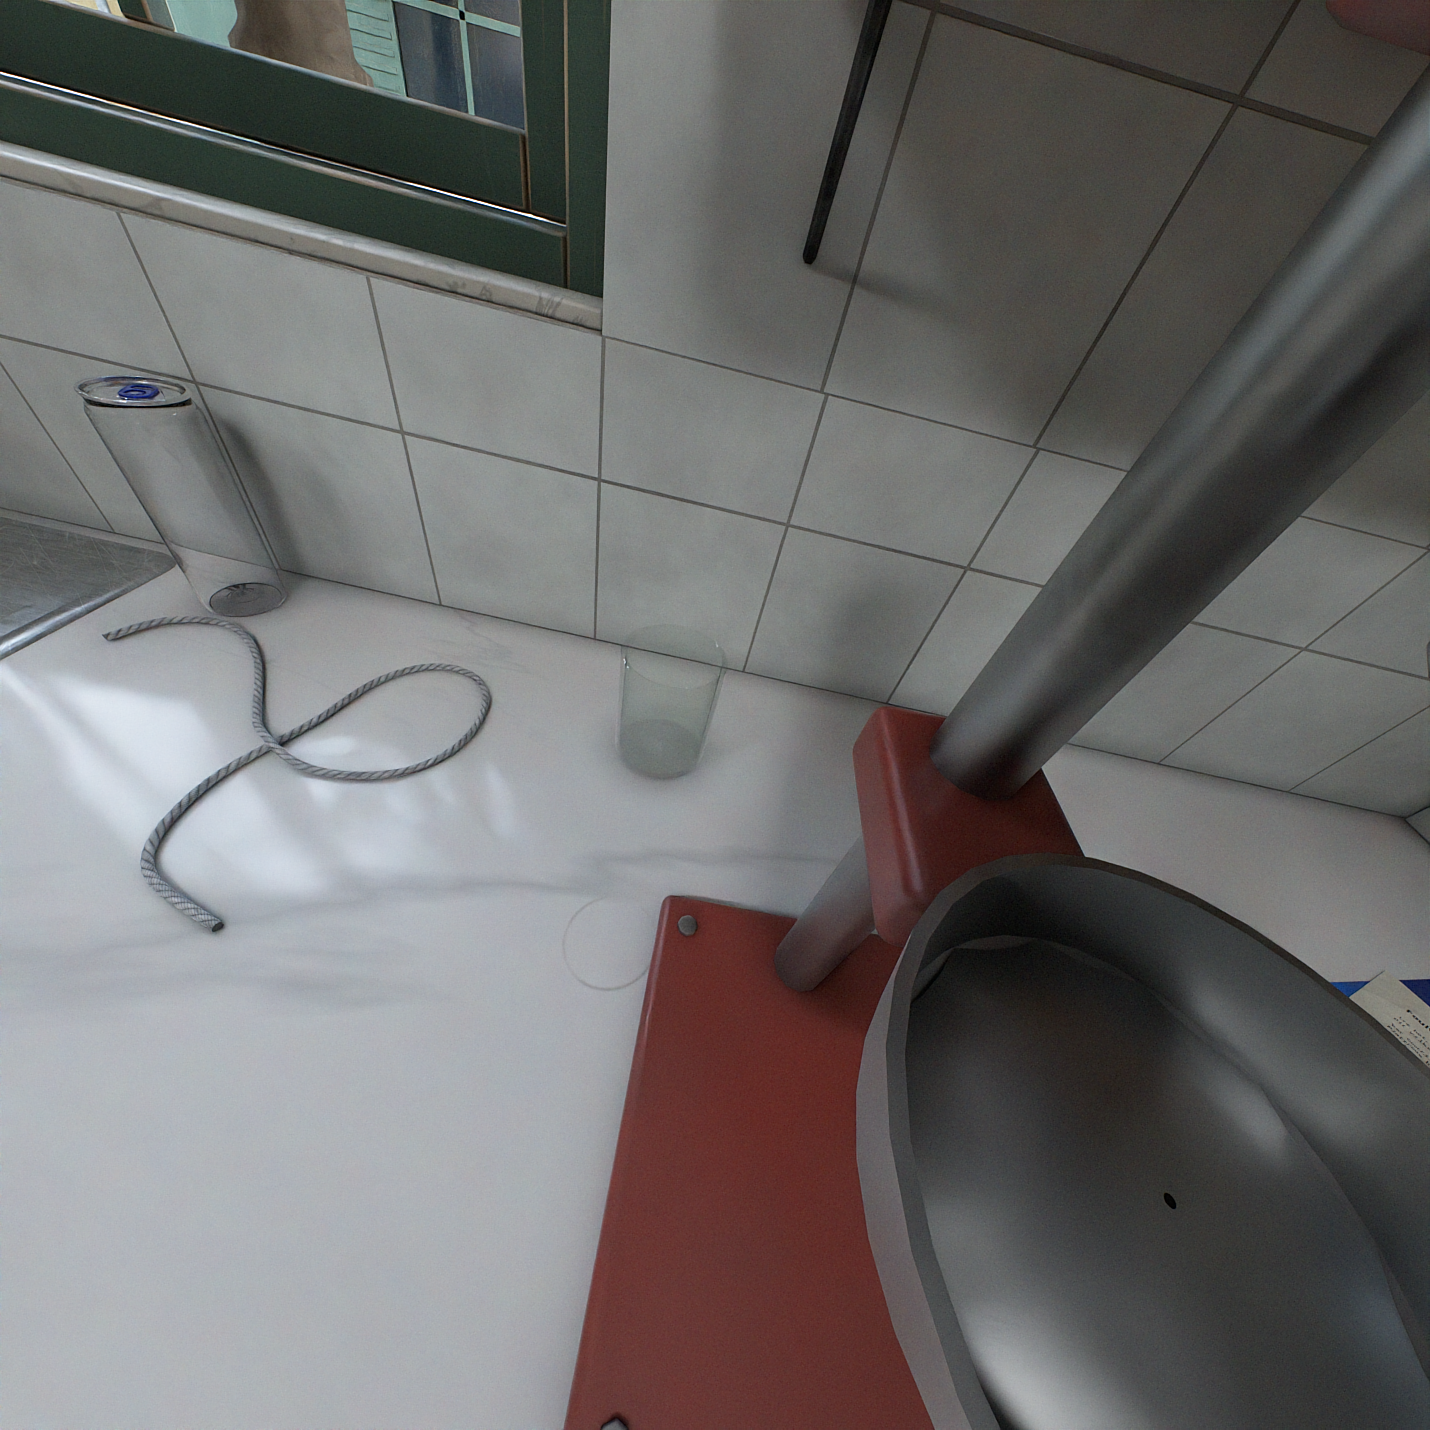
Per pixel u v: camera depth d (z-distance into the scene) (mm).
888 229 275
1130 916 113
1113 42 227
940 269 284
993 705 137
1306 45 222
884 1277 74
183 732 336
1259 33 221
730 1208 213
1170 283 278
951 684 483
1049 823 150
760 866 350
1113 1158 85
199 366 358
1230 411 87
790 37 235
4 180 306
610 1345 181
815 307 301
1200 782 519
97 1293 178
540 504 402
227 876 280
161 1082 218
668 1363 181
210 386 367
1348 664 425
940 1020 100
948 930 105
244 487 418
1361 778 511
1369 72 225
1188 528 96
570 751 388
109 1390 165
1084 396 317
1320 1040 100
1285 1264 80
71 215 307
